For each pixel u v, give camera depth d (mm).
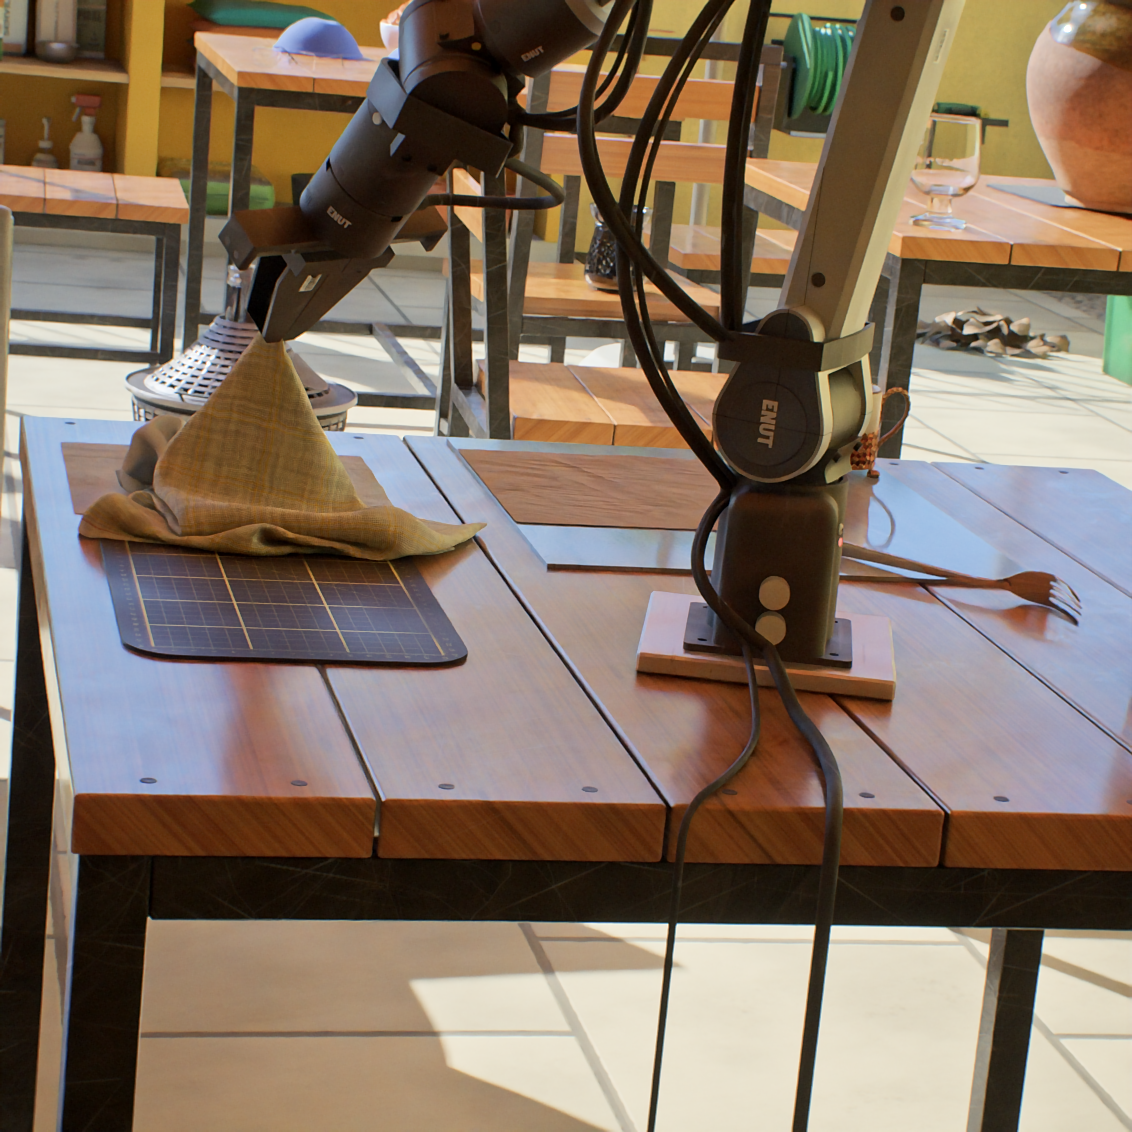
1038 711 1509
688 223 8581
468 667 1488
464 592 1637
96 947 1264
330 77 4972
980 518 1962
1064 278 3582
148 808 1249
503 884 1298
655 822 1301
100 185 5394
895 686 1496
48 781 2029
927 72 1463
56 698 1400
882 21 1452
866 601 1705
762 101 4524
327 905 1283
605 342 6990
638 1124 2679
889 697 1497
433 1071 2751
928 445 6082
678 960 3085
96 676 1411
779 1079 2809
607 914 1312
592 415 3642
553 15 1517
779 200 4044
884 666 1522
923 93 1470
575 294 4636
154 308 5621
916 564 1766
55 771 2029
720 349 1487
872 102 1462
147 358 5273
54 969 2909
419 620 1559
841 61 8255
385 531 1673
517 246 4501
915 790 1356
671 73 1426
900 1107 2773
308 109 4978
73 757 1288
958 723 1473
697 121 8509
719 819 1307
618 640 1566
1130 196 3941
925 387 6788
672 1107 2722
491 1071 2763
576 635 1568
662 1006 1291
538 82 4415
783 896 1329
